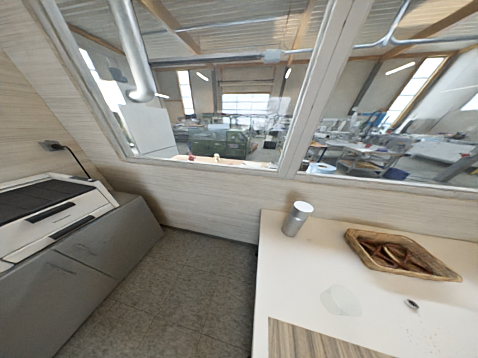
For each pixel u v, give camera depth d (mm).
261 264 497
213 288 871
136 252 924
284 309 380
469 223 568
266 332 338
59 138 757
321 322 357
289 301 397
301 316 367
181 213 1096
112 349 632
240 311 770
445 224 597
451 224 590
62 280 558
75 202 565
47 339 547
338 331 343
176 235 1257
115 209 741
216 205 911
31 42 512
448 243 609
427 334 342
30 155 672
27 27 482
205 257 1065
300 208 508
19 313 461
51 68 560
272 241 594
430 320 367
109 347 637
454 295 422
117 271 806
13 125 611
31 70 587
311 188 641
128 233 831
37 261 479
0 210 453
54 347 574
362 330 345
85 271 636
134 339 662
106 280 748
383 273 479
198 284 890
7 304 432
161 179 868
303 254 539
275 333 336
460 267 507
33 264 471
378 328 350
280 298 403
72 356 611
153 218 1027
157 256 1062
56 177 671
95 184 623
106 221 688
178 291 851
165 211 1139
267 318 362
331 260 519
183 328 701
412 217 614
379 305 394
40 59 546
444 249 579
